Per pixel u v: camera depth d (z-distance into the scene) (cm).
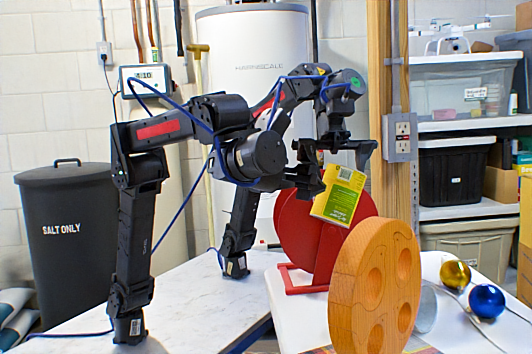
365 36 279.9
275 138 72.0
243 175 73.4
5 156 270.9
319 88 104.8
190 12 268.9
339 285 61.3
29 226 235.5
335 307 61.3
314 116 283.8
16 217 276.4
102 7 262.8
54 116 270.2
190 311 118.0
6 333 240.4
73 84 268.6
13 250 279.1
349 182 91.6
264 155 70.0
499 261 262.8
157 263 257.4
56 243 231.5
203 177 283.3
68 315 238.0
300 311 95.6
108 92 270.9
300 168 80.2
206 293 128.1
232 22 212.1
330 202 91.4
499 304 85.6
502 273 265.0
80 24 264.2
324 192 92.6
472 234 257.2
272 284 109.6
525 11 254.6
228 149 72.9
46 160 273.3
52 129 271.1
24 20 261.3
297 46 221.1
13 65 264.2
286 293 103.1
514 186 254.8
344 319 60.6
